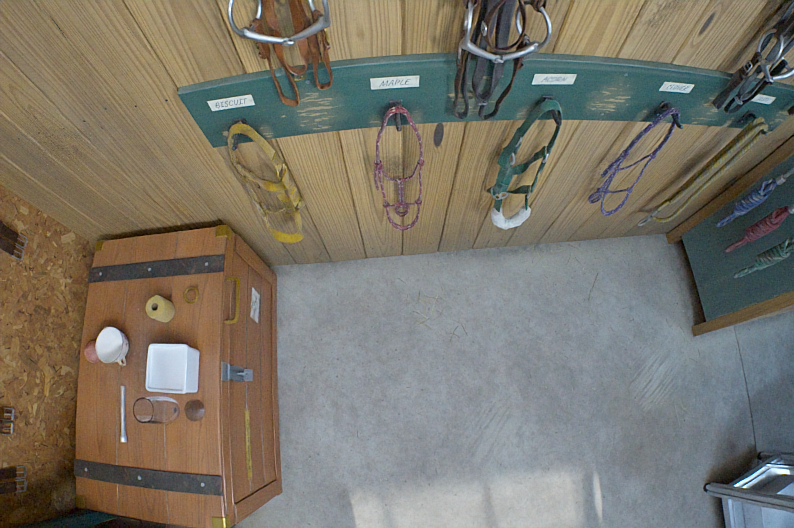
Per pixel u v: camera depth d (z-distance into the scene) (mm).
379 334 1400
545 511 1139
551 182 1039
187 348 828
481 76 574
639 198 1156
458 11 522
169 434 822
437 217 1206
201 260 982
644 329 1355
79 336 1036
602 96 674
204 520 746
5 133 592
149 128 689
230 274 1021
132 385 866
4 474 626
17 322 786
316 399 1321
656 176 1019
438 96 676
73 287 1035
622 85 641
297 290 1470
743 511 925
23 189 788
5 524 582
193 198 966
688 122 738
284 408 1311
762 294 960
